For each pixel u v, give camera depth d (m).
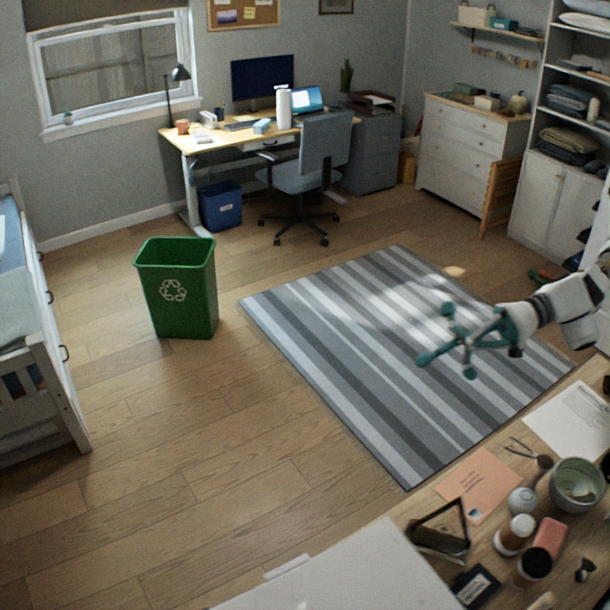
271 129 3.290
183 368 2.441
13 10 2.385
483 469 1.048
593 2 2.291
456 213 3.889
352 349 2.557
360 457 2.013
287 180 3.196
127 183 3.519
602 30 2.324
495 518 0.944
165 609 1.454
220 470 1.953
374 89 4.316
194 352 2.539
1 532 1.621
